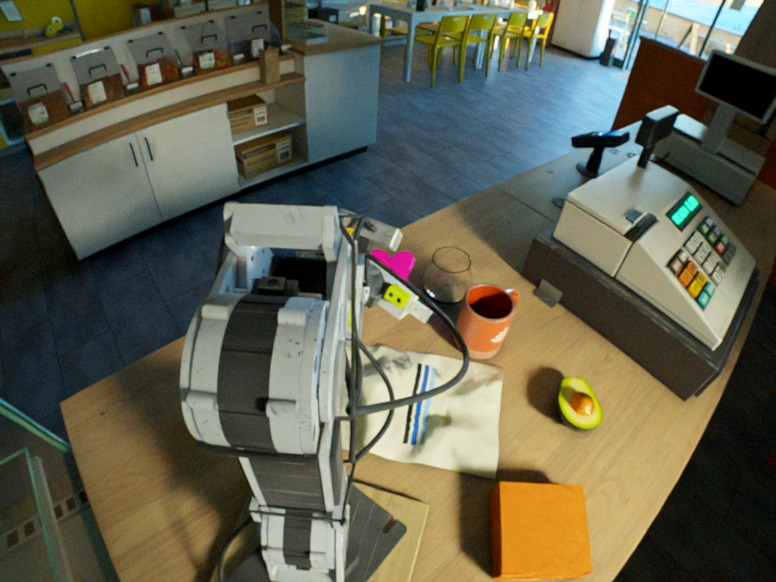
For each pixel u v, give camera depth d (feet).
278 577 1.240
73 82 5.839
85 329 5.884
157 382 2.085
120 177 6.280
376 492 1.746
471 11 13.703
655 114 2.387
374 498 1.727
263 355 0.610
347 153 9.790
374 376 2.122
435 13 12.810
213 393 0.597
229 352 0.609
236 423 0.612
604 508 1.745
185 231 7.674
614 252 2.281
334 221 0.760
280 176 8.920
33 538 1.845
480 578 1.536
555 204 3.493
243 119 7.644
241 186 8.191
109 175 6.118
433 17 12.897
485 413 2.086
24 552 1.808
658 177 2.679
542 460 1.922
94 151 5.704
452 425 1.999
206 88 6.802
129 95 6.110
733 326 2.140
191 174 7.203
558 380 2.253
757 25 5.646
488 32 15.463
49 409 4.856
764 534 4.143
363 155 10.008
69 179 5.648
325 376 0.663
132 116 6.183
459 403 2.119
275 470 0.929
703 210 2.550
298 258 1.044
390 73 14.722
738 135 6.668
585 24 18.715
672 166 4.383
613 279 2.354
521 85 14.950
